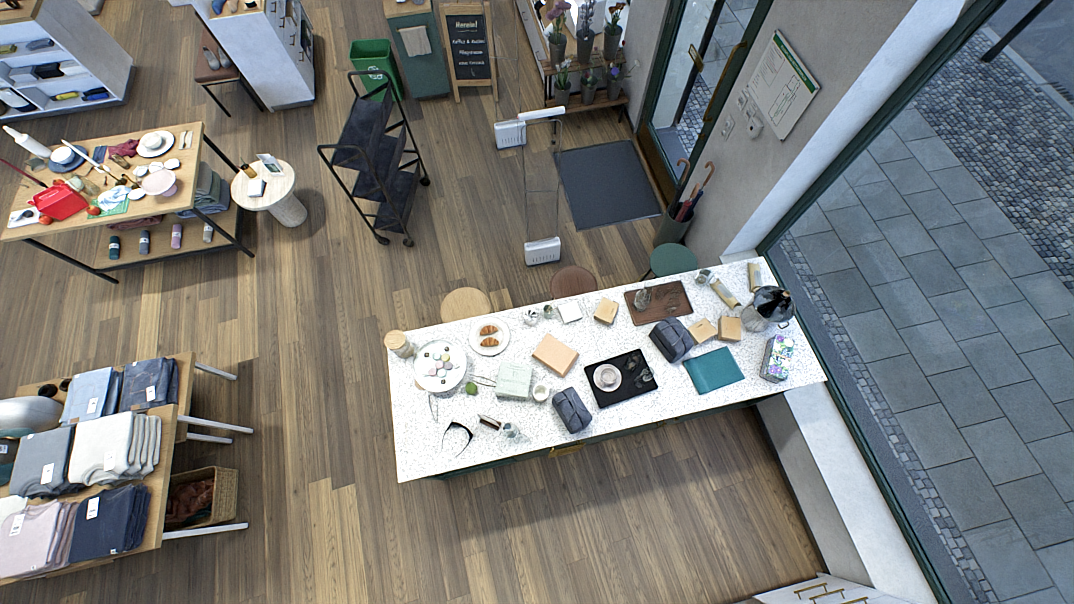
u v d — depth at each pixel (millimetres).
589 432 2062
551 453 2237
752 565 2609
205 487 2739
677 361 2204
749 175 2489
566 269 2738
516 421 2089
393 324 3309
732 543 2659
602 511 2744
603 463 2865
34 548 1911
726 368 2176
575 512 2744
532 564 2627
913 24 1506
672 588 2565
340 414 3026
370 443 2940
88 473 2000
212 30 3520
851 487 2355
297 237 3660
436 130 4160
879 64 1646
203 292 3449
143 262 3342
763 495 2771
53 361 3221
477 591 2572
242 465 2891
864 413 2532
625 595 2554
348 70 4542
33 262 3590
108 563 2660
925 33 1556
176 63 4627
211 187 3374
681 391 2139
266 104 4204
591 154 4000
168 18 4960
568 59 3569
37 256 3615
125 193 2899
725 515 2725
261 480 2850
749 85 2300
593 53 3849
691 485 2801
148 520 2072
